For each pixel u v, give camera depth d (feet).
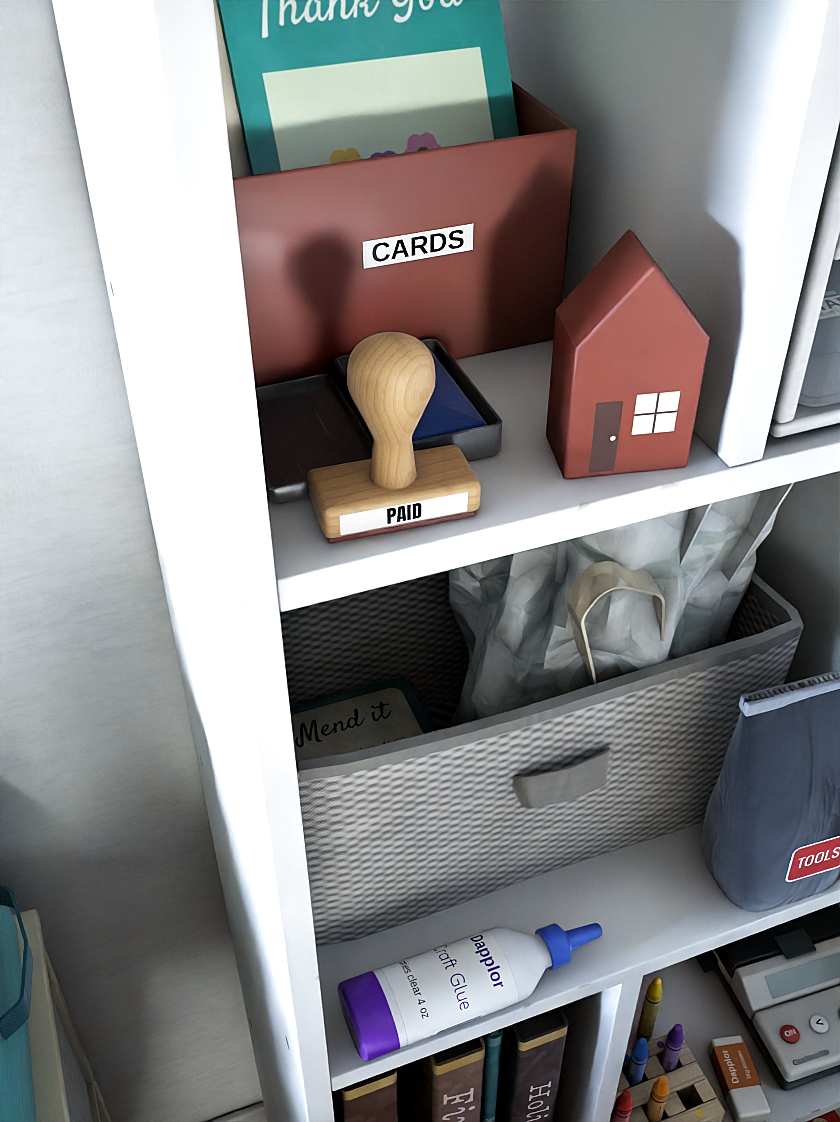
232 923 3.246
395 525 1.438
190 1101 4.331
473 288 1.702
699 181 1.464
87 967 3.605
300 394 1.678
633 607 2.190
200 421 1.278
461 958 2.265
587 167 1.728
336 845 2.196
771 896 2.419
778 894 2.421
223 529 1.310
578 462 1.518
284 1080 2.664
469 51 1.699
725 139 1.393
